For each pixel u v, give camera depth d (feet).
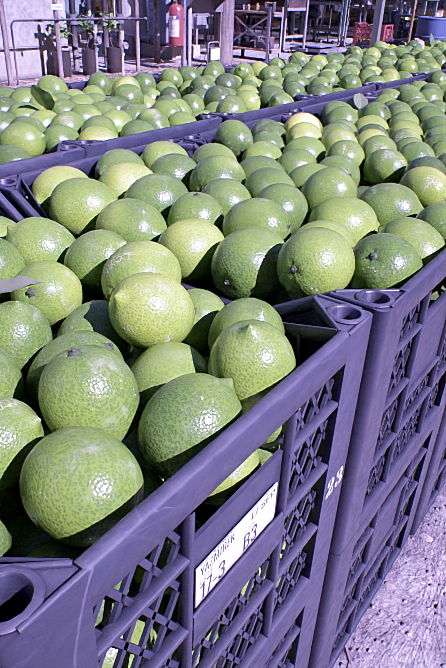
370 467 2.026
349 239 2.049
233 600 1.493
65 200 2.271
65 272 1.780
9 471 1.146
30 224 1.995
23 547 1.229
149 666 1.170
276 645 1.860
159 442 1.162
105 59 21.175
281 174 2.548
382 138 3.206
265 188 2.349
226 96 4.098
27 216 2.353
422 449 2.901
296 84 4.940
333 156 2.923
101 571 0.884
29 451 1.164
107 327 1.601
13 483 1.190
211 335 1.604
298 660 2.191
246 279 1.867
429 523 3.507
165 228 2.206
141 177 2.409
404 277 1.846
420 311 1.962
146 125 3.465
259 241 1.882
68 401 1.162
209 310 1.702
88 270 1.889
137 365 1.408
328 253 1.732
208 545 1.230
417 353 2.120
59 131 3.266
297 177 2.668
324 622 2.266
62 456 1.021
